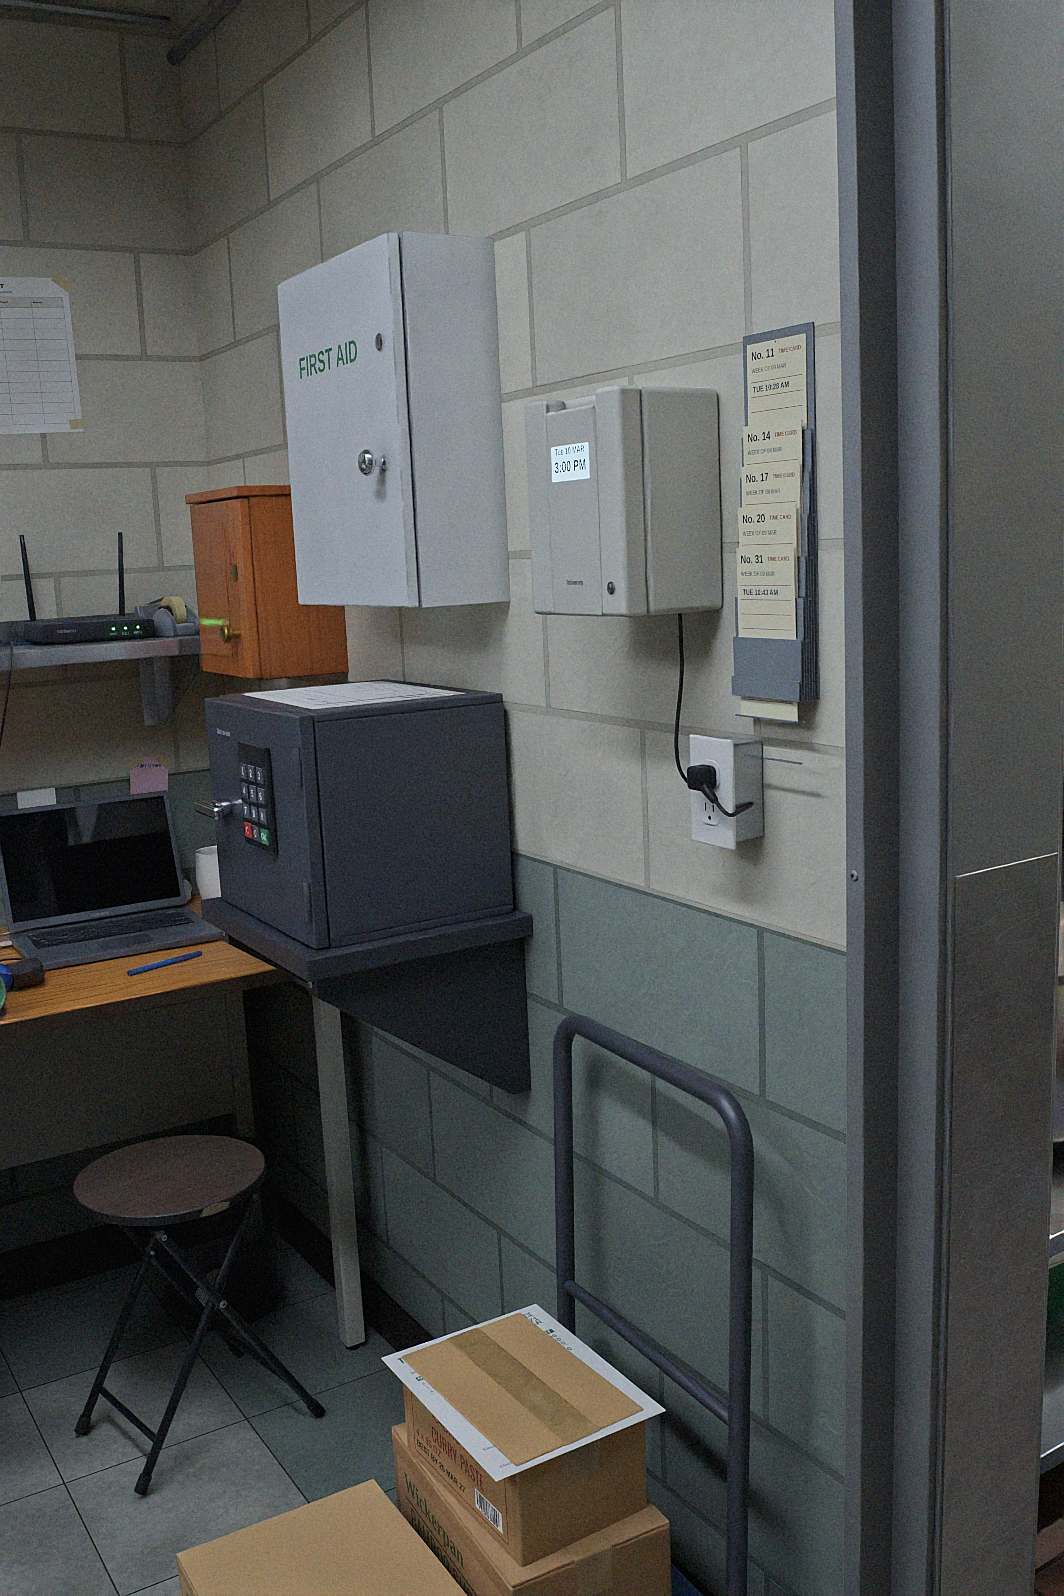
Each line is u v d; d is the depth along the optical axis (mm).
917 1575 1416
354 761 1783
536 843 1893
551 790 1843
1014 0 1189
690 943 1630
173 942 2457
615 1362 1894
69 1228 2812
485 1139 2132
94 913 2608
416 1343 2448
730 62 1380
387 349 1750
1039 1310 1435
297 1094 2798
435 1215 2321
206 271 2648
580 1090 1879
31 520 2606
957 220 1184
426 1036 1889
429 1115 2289
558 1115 1827
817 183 1305
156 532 2734
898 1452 1418
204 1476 2194
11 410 2561
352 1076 2544
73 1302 2740
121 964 2380
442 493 1795
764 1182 1570
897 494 1257
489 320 1799
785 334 1364
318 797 1770
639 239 1539
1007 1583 1473
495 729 1886
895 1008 1339
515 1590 1461
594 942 1803
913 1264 1367
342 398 1876
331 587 1982
